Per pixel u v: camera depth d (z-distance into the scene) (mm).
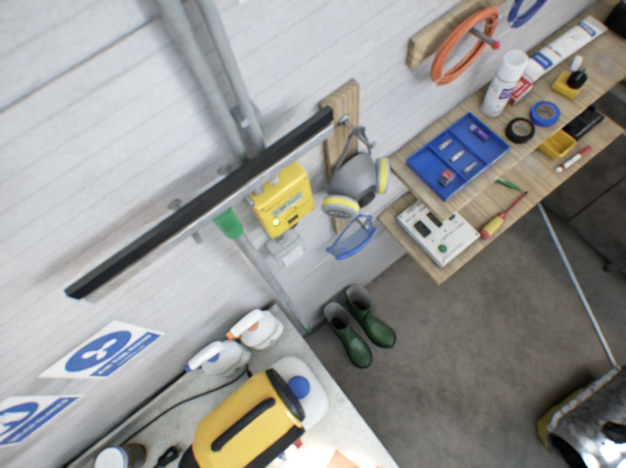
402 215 1290
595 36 1070
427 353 2079
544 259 2201
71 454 1166
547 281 2160
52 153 417
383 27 610
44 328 633
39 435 924
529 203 1311
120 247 601
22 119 373
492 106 992
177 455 1180
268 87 547
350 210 822
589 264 2176
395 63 706
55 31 337
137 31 380
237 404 957
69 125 406
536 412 1956
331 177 792
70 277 581
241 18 440
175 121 488
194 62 410
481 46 783
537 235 2248
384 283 2215
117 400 1076
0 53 324
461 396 2001
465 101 1046
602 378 1784
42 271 536
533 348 2053
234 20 436
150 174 528
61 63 358
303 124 573
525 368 2024
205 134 537
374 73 687
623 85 1492
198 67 416
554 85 1022
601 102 1550
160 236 541
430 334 2109
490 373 2027
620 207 1781
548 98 1032
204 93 453
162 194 572
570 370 2008
